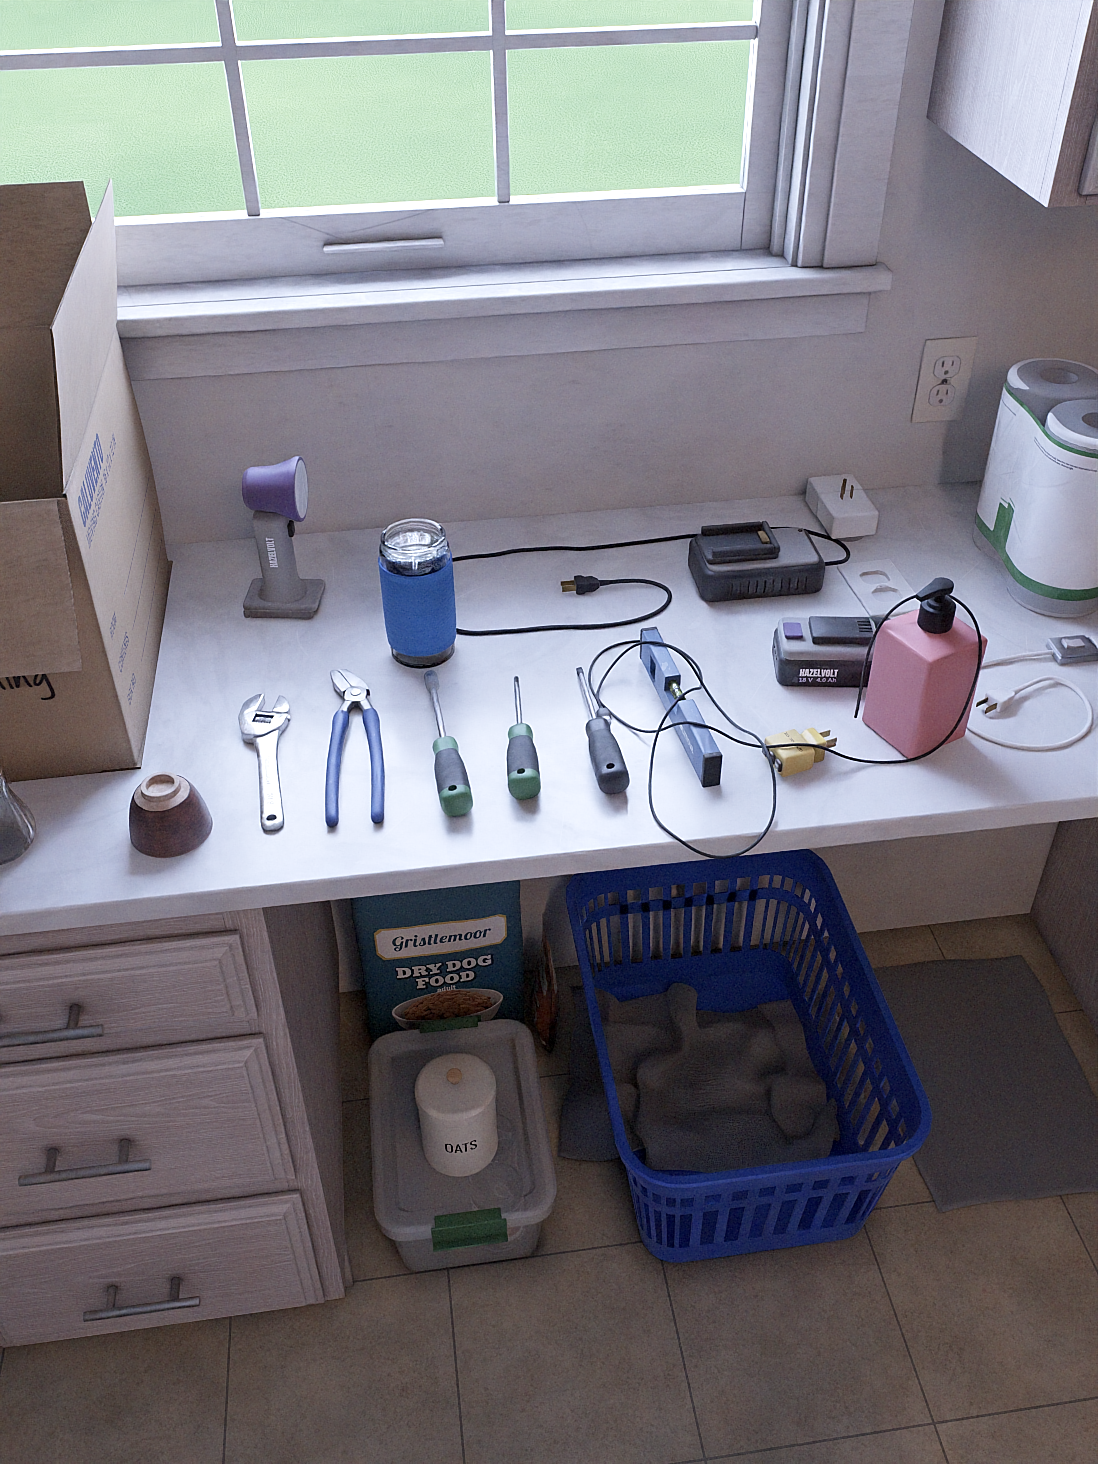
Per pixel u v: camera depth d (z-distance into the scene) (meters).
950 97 1.422
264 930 1.286
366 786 1.321
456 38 1.425
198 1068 1.371
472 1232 1.770
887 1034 1.866
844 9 1.396
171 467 1.624
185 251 1.519
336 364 1.557
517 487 1.710
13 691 1.261
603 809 1.292
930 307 1.635
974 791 1.308
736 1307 1.837
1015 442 1.530
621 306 1.536
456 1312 1.835
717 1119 2.037
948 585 1.265
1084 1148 2.025
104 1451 1.696
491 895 1.965
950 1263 1.885
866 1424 1.714
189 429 1.597
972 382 1.708
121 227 1.492
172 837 1.233
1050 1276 1.869
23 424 1.511
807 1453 1.687
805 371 1.665
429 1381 1.761
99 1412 1.734
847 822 1.275
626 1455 1.687
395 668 1.475
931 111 1.472
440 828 1.273
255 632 1.531
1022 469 1.517
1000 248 1.599
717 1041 2.170
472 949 2.027
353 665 1.480
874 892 2.312
